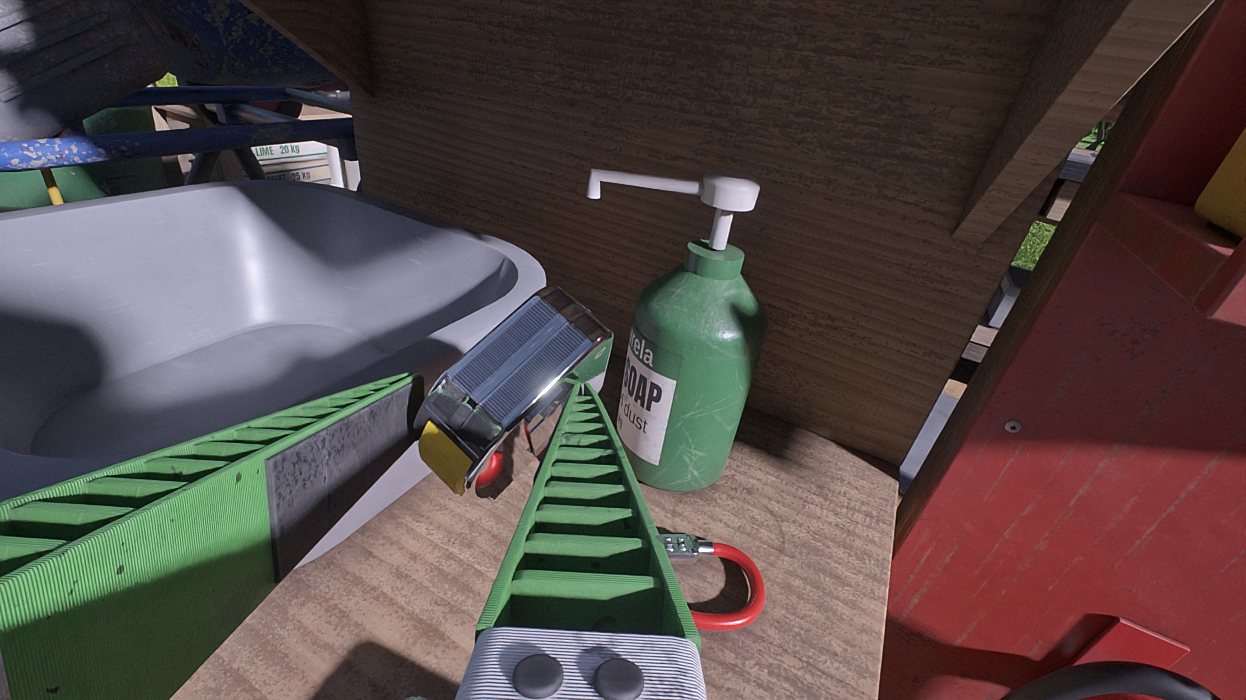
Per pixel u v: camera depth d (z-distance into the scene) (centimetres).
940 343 35.8
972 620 40.6
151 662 7.0
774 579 30.8
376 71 49.9
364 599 26.6
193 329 41.9
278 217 44.6
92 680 6.1
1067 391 31.2
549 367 14.4
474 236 39.3
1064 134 20.8
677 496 35.5
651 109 38.8
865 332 38.0
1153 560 32.6
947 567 39.7
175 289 40.4
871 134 32.8
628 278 45.9
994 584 38.5
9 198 155.4
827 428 42.6
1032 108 23.0
